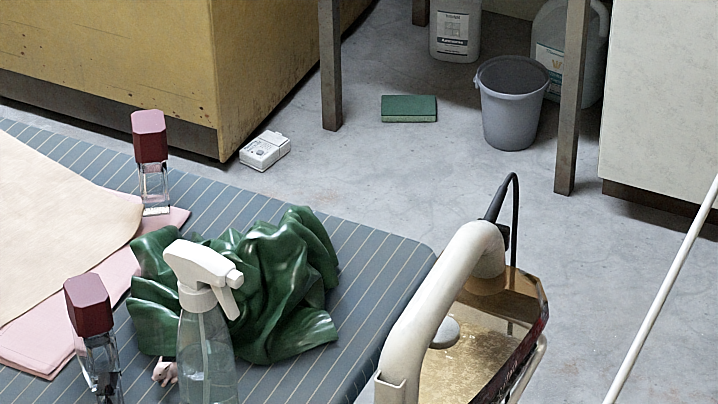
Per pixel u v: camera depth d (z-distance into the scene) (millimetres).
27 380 1349
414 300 1247
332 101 3082
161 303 1397
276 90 3131
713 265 2789
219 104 2917
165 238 1458
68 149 1616
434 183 2991
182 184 1566
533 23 3136
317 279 1393
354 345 1378
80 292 1288
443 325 1301
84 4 2915
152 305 1355
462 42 3283
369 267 1461
